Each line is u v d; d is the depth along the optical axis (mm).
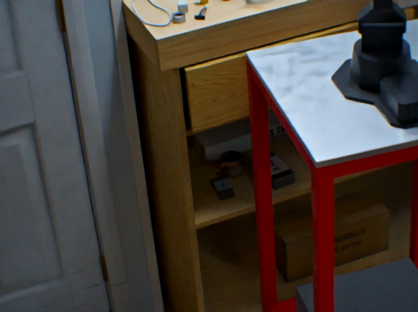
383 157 2018
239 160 2772
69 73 2558
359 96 2147
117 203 2809
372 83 2151
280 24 2430
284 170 2752
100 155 2691
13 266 2777
